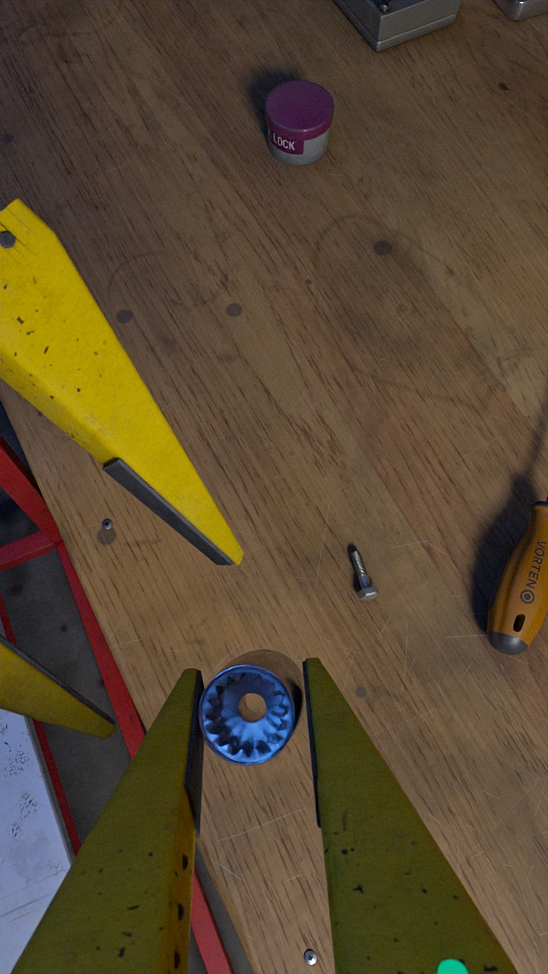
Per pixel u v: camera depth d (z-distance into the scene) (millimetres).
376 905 153
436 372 519
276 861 408
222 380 517
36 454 497
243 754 211
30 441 501
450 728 433
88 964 147
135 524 479
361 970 142
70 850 512
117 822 179
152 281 548
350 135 599
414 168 586
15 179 584
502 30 643
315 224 566
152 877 165
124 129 602
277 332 531
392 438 500
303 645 450
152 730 208
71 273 203
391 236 562
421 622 455
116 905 159
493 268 551
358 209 571
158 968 146
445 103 611
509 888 402
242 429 503
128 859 169
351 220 567
